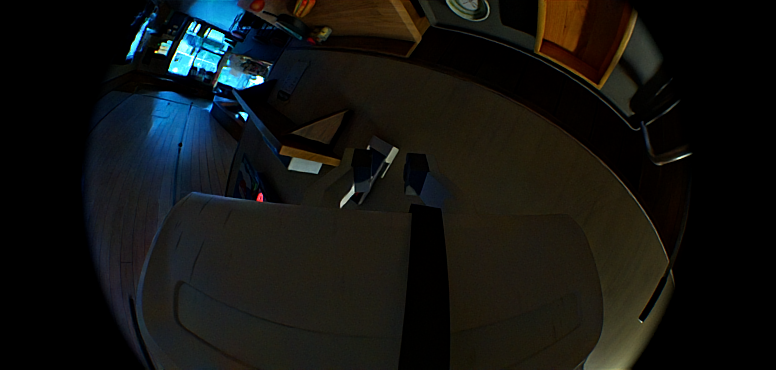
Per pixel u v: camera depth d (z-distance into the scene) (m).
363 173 0.089
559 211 0.278
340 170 0.083
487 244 0.053
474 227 0.057
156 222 0.690
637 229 0.144
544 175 0.299
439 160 0.407
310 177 0.595
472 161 0.373
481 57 0.362
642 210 0.137
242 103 0.528
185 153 1.579
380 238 0.052
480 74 0.365
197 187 1.382
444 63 0.407
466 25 0.316
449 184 0.082
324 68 0.622
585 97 0.236
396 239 0.052
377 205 0.472
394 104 0.468
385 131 0.475
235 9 1.619
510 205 0.331
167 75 2.221
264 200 0.662
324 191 0.072
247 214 0.051
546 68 0.283
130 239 0.351
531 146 0.314
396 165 0.455
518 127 0.327
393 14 0.334
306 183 0.603
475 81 0.366
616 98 0.145
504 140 0.342
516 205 0.325
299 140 0.438
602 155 0.218
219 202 0.053
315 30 0.546
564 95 0.267
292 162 0.424
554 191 0.286
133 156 0.680
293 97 0.700
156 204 0.780
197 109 2.888
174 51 1.948
